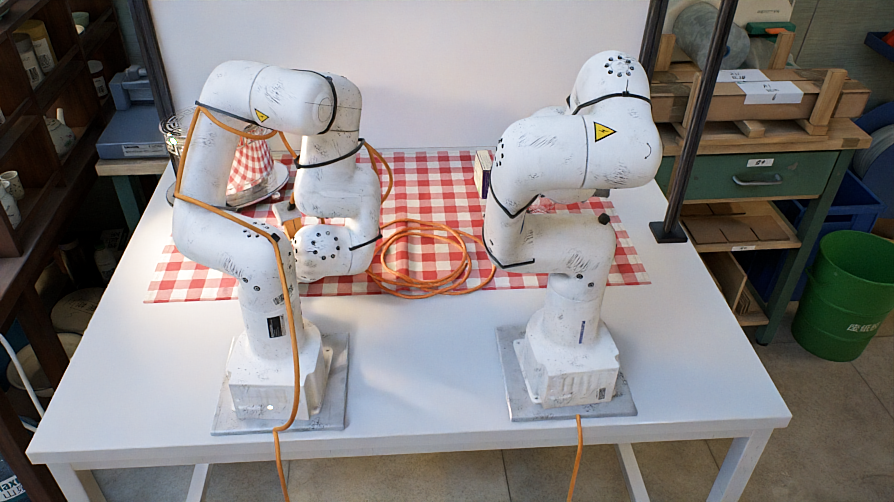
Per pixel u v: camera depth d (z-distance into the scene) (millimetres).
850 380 2167
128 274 1236
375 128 1578
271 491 1828
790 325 2363
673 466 1907
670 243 1332
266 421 968
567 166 701
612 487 1852
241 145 1323
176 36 1417
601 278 903
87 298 2135
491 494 1830
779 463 1919
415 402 1012
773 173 1844
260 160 1374
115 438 955
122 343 1100
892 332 2342
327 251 981
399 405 1007
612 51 758
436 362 1076
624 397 1011
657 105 1713
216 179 904
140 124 1689
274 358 949
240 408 952
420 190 1469
